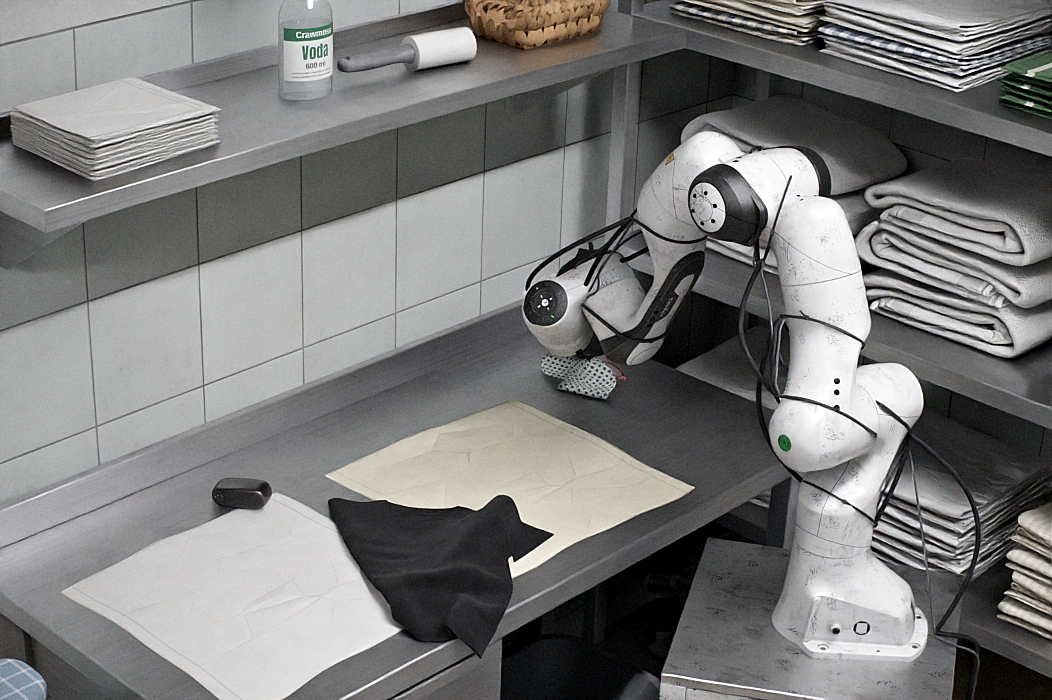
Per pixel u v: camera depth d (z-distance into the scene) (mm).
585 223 3447
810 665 2624
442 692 2579
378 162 3004
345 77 2714
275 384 2997
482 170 3193
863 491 2588
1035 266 2991
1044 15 2987
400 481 2887
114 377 2744
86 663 2440
